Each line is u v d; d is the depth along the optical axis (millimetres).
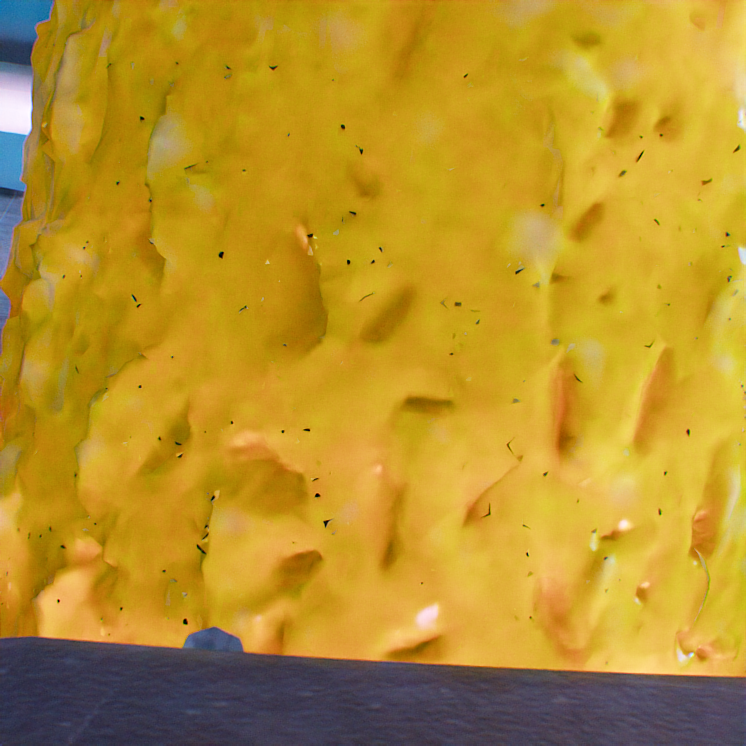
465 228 115
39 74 141
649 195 117
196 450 120
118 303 125
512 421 117
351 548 117
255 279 118
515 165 114
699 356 121
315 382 117
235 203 118
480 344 115
